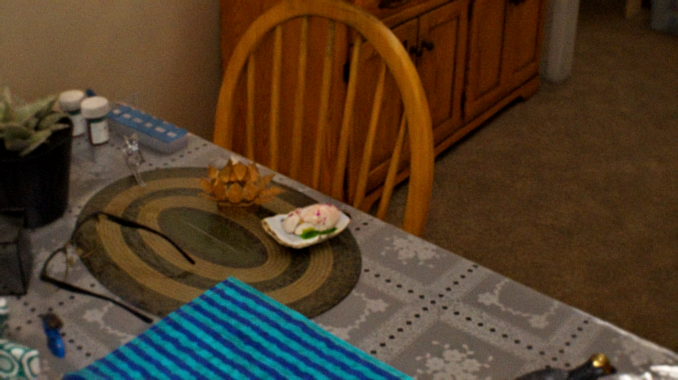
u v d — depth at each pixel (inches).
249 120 57.90
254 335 35.21
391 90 93.52
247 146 58.55
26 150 39.37
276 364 33.82
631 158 114.49
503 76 118.28
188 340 34.87
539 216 100.79
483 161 112.51
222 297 37.33
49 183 41.03
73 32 76.71
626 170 111.39
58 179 41.52
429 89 100.91
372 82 89.66
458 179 108.17
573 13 132.30
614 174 110.31
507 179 108.44
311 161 92.58
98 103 49.22
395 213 100.85
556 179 108.74
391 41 48.82
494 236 96.89
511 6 113.18
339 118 87.99
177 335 35.10
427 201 50.08
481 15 106.92
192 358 33.95
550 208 102.43
